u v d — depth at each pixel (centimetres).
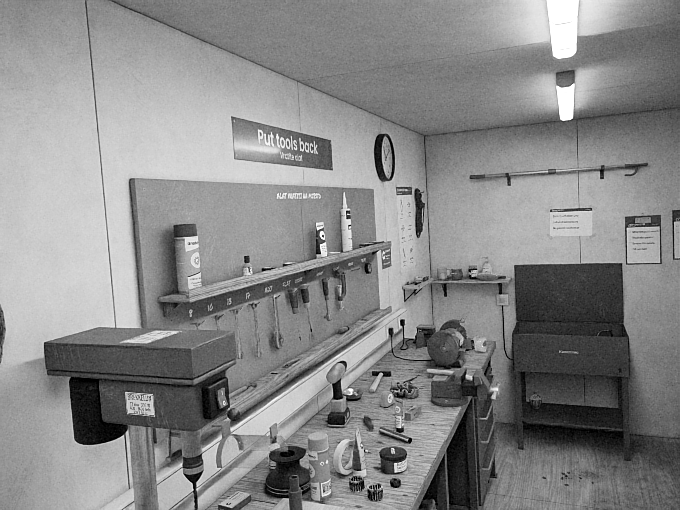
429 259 472.9
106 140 145.1
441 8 167.9
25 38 124.5
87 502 136.6
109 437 121.4
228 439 184.2
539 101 337.7
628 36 210.7
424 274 455.3
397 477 191.6
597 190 422.4
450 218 465.0
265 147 220.4
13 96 121.3
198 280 161.4
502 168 446.2
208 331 119.9
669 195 405.5
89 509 137.1
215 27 172.8
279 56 208.3
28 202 123.8
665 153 404.1
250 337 202.7
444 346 308.3
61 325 130.8
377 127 352.5
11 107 120.8
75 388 119.9
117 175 148.2
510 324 454.6
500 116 387.5
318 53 207.3
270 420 209.8
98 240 141.7
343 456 210.3
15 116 121.6
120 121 149.8
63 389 130.9
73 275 134.3
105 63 145.6
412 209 425.5
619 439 421.1
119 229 148.3
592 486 355.4
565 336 393.4
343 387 288.9
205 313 178.2
